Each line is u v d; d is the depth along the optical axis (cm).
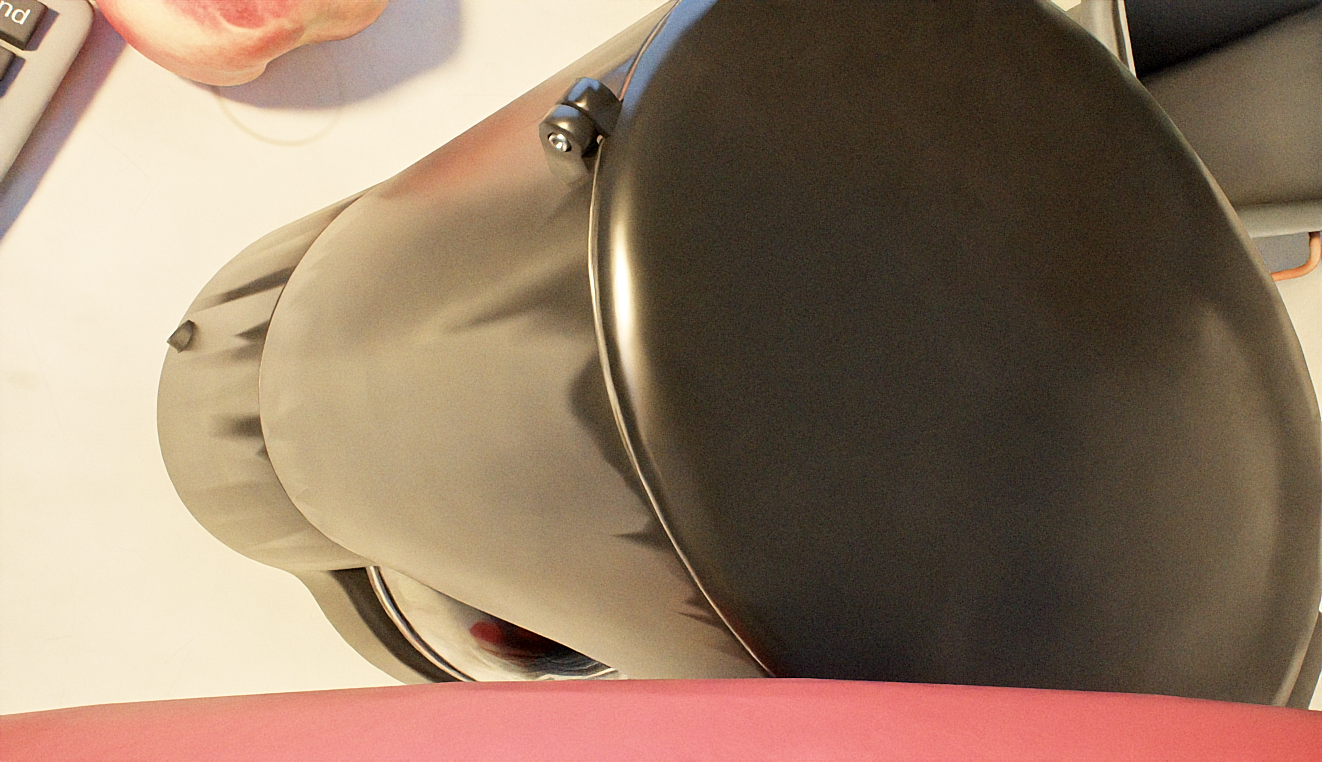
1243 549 27.9
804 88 22.4
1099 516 25.3
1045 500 24.6
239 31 40.6
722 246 21.2
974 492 23.8
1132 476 25.9
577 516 23.0
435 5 51.5
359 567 42.8
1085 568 25.0
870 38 23.4
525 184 23.1
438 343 25.5
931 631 23.0
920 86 24.0
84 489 42.9
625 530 21.9
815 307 22.2
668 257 20.6
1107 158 26.8
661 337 20.4
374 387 28.3
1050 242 25.7
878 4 23.6
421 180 29.4
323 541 36.2
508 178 24.0
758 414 21.3
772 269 21.7
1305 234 73.8
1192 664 26.8
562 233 21.5
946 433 23.7
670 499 20.6
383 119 49.8
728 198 21.3
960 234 24.3
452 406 25.3
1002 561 24.0
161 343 44.7
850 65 23.1
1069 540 24.8
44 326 42.8
